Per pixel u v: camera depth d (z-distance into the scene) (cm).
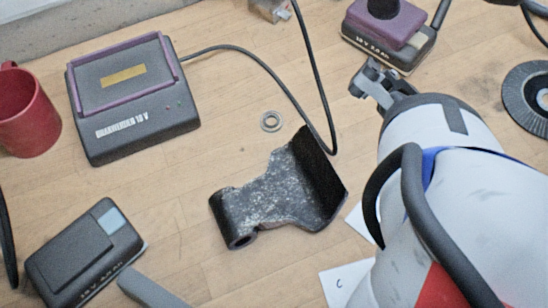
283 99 79.4
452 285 17.6
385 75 48.4
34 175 75.3
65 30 86.8
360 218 67.7
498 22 84.6
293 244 66.8
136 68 77.6
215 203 67.4
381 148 35.0
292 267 65.2
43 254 63.4
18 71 75.2
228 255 66.6
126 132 73.8
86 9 85.5
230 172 73.2
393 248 20.6
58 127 78.0
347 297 62.4
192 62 84.8
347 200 69.5
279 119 76.6
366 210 29.3
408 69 77.8
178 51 86.4
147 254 67.5
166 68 77.2
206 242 67.8
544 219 17.4
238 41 86.6
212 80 82.5
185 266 66.3
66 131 79.2
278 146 74.9
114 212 66.0
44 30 85.3
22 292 66.0
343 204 65.2
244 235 64.5
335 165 72.5
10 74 75.6
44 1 75.7
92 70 78.1
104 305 64.3
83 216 66.9
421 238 19.4
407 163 22.2
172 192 72.2
